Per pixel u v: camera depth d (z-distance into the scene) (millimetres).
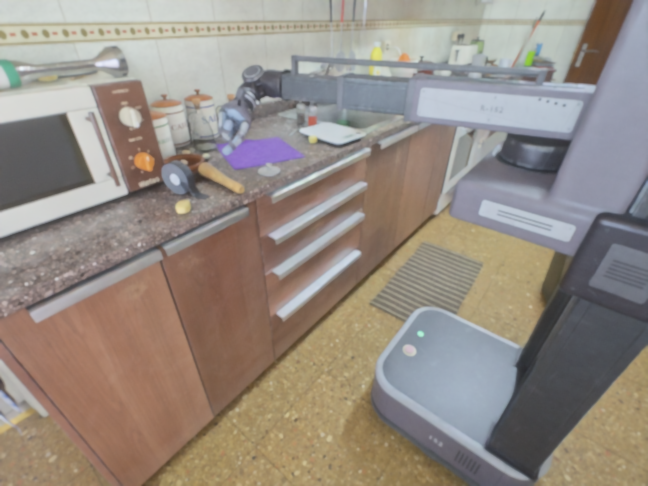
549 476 1120
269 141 1236
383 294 1834
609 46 3204
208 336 998
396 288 1876
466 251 2188
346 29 1827
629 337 598
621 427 1255
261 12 1385
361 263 1708
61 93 670
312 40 1662
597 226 538
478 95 698
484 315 1721
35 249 666
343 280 1610
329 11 1682
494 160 754
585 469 1138
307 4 1557
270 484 1096
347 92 822
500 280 1950
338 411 1300
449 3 2661
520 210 613
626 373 1445
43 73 674
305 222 1121
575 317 642
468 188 657
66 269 615
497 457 938
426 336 1293
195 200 845
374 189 1517
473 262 2077
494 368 1177
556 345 691
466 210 680
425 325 1339
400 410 1112
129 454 919
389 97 785
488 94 689
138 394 867
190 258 840
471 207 670
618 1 3014
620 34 450
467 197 666
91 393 758
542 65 3187
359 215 1446
